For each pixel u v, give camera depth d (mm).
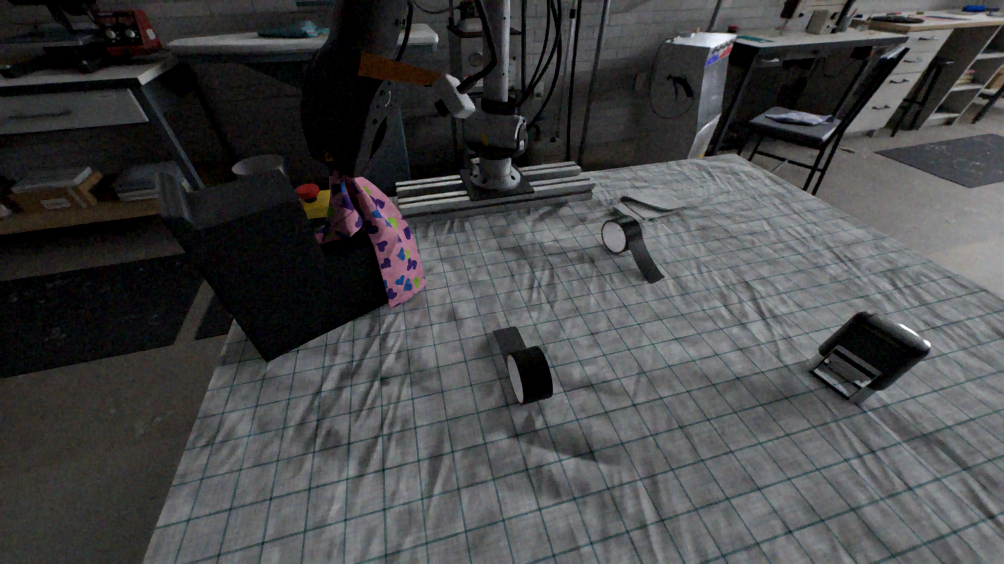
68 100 1433
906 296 558
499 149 693
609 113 2822
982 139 2936
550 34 2346
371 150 430
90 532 973
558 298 561
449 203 708
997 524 336
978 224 2033
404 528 337
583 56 2491
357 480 368
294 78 1721
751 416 416
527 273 606
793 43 2166
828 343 430
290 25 1794
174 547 328
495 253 648
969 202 2212
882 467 373
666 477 368
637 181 849
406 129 2486
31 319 1547
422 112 2442
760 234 685
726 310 540
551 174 806
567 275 602
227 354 487
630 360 475
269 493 360
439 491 360
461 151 2485
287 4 1910
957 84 2998
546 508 348
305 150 2397
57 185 1777
